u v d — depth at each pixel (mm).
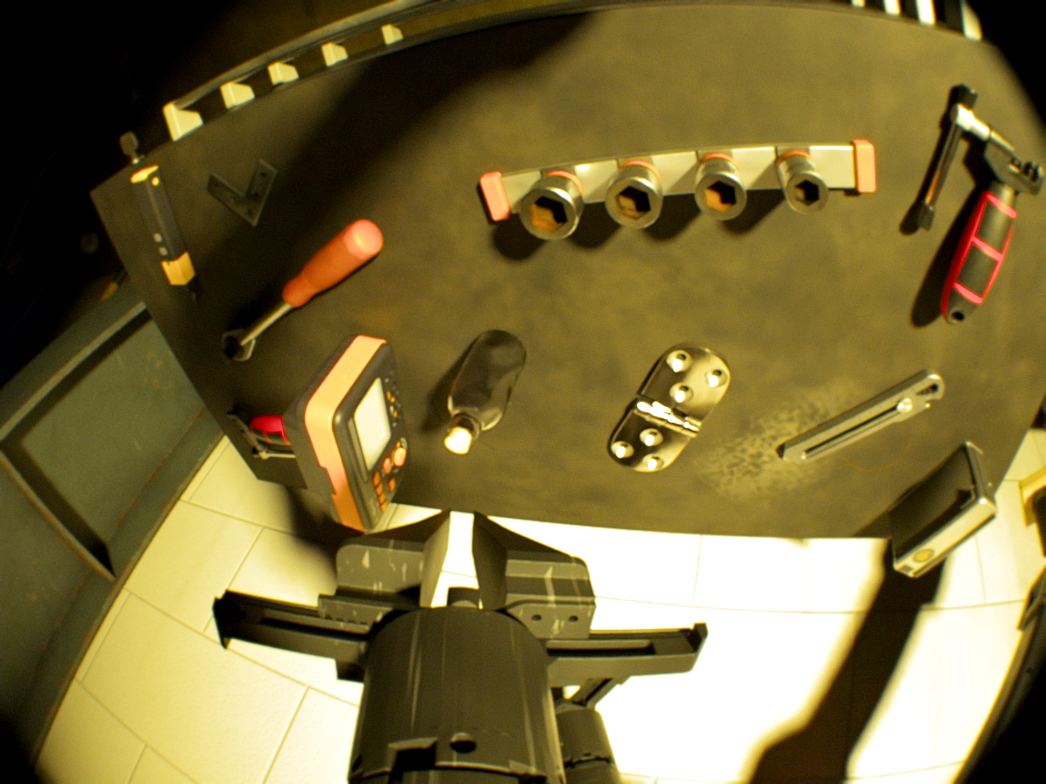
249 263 444
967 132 195
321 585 679
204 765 481
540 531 685
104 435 750
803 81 226
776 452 410
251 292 469
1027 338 252
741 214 295
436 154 330
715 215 257
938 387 304
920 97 198
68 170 1772
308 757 492
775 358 354
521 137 306
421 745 107
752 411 391
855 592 508
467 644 138
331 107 322
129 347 795
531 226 294
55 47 1295
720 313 346
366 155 343
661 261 335
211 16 1177
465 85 292
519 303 393
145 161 393
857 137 234
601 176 301
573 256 353
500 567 188
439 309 418
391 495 517
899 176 236
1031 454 530
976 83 171
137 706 546
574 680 178
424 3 335
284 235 411
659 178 282
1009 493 506
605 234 335
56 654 569
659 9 227
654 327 371
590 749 360
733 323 348
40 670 543
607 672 170
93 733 503
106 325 683
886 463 377
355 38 1178
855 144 231
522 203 286
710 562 596
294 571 703
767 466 423
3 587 518
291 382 541
